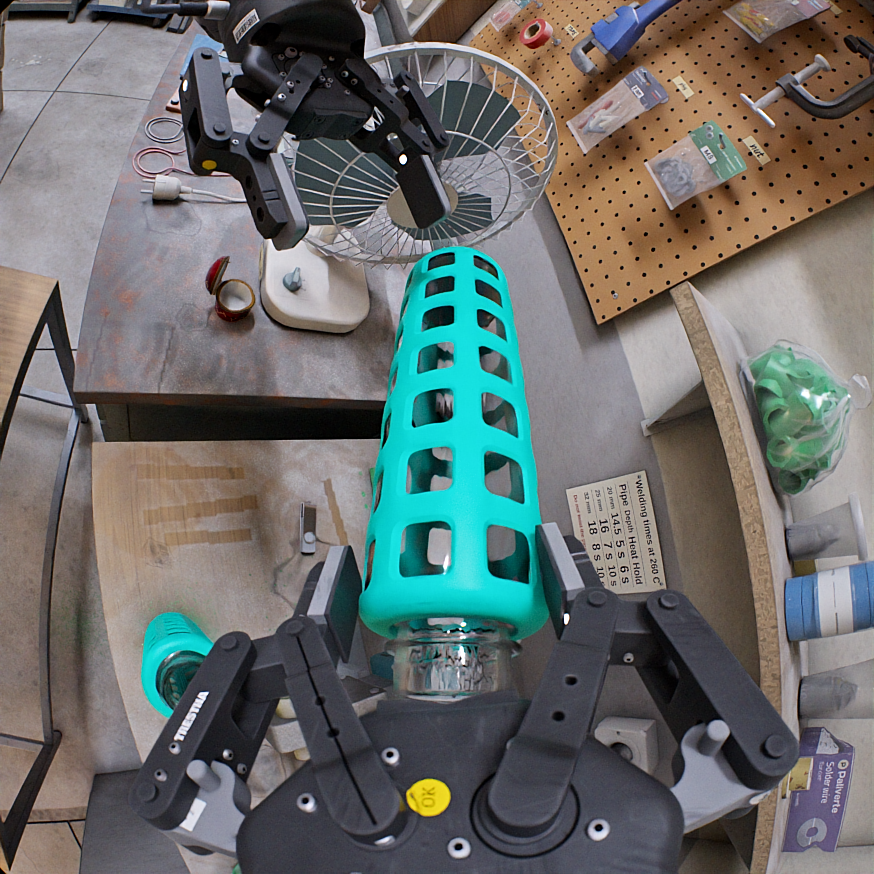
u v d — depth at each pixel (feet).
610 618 0.311
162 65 4.463
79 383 1.189
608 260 1.704
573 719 0.218
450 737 0.237
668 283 1.498
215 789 0.208
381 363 2.103
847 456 1.042
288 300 1.727
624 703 1.694
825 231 1.024
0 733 1.608
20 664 2.173
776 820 0.625
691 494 1.527
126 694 1.129
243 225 1.801
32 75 2.836
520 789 0.174
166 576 1.386
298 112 0.490
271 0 0.387
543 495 2.119
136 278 1.409
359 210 1.362
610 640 0.290
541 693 0.241
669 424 1.585
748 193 1.181
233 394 1.587
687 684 0.248
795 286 1.156
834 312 1.050
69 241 3.331
